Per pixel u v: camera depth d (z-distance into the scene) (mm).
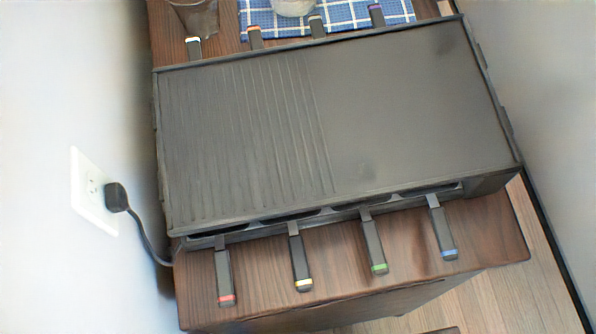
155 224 772
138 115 795
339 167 619
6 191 368
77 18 595
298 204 603
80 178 497
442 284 861
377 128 637
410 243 694
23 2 457
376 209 674
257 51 677
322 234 702
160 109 650
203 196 610
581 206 706
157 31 839
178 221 599
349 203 670
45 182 433
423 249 691
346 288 674
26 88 431
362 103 651
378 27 750
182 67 672
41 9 495
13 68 415
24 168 401
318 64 675
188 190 610
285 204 603
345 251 693
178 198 610
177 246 682
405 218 708
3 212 359
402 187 600
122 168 659
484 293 1539
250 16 840
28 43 451
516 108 827
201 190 611
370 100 653
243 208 600
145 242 664
